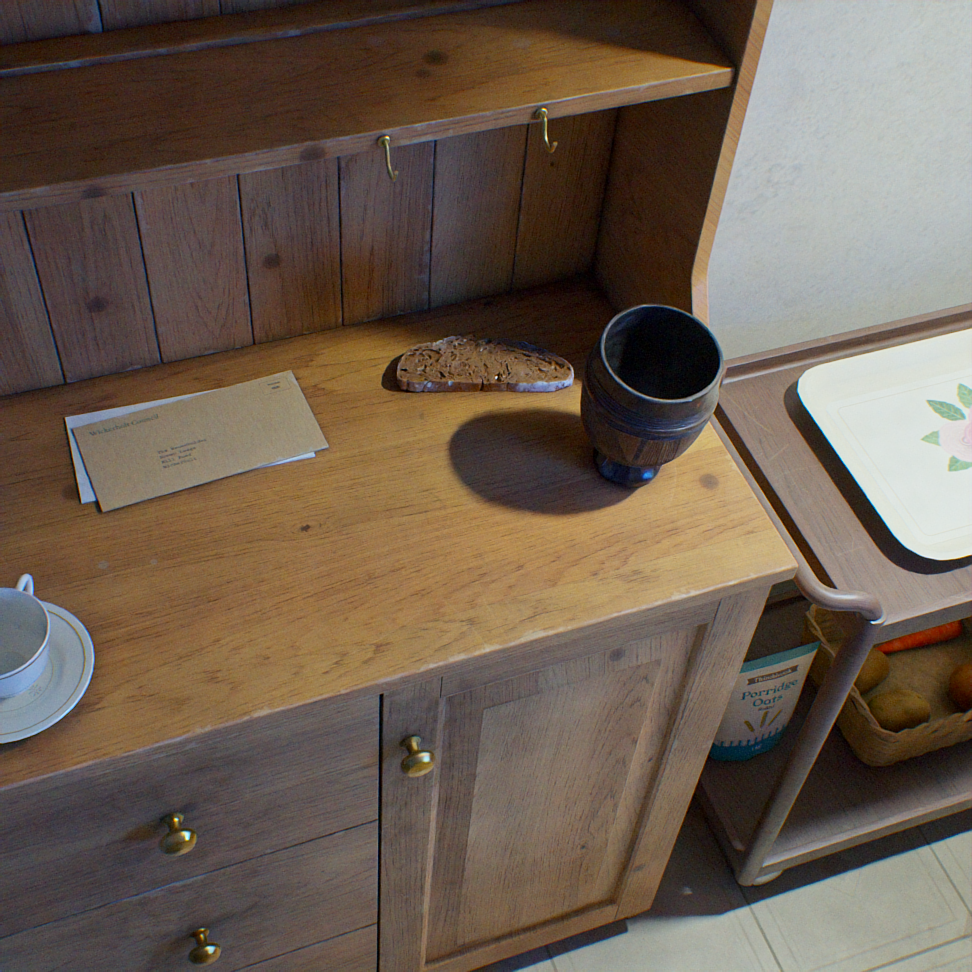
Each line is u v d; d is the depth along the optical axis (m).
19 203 0.997
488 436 1.373
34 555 1.253
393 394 1.401
